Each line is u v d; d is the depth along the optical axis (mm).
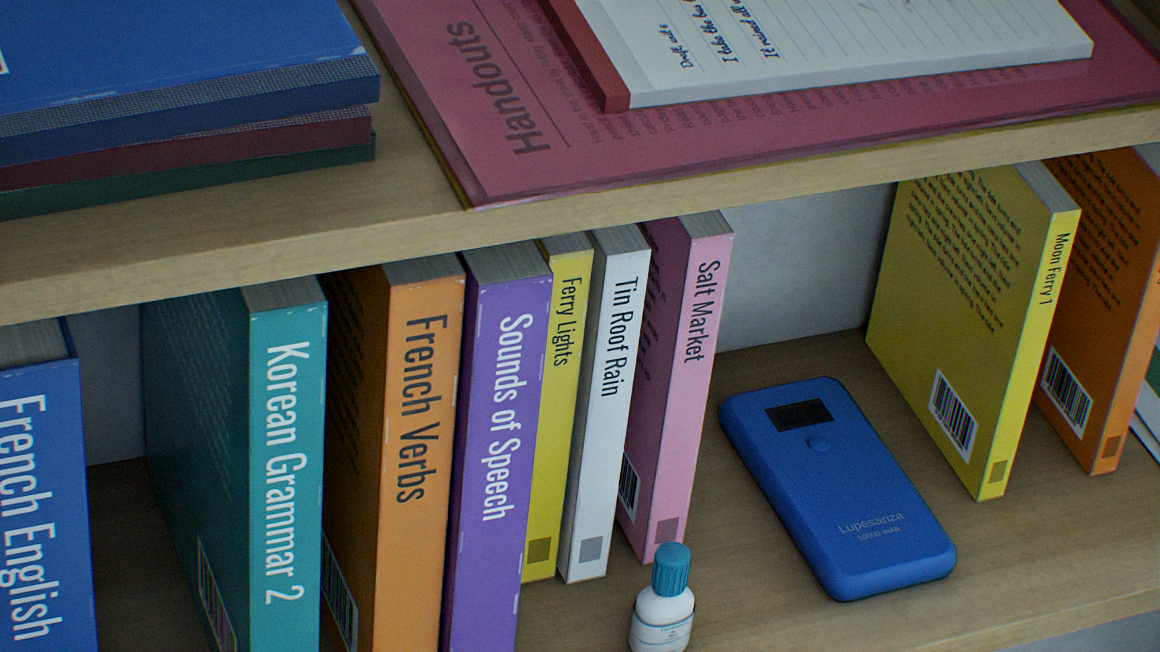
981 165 939
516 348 935
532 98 909
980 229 1161
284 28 873
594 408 1072
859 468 1199
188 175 849
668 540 1151
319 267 851
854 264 1279
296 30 873
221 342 941
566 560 1135
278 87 844
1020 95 943
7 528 973
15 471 955
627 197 883
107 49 854
